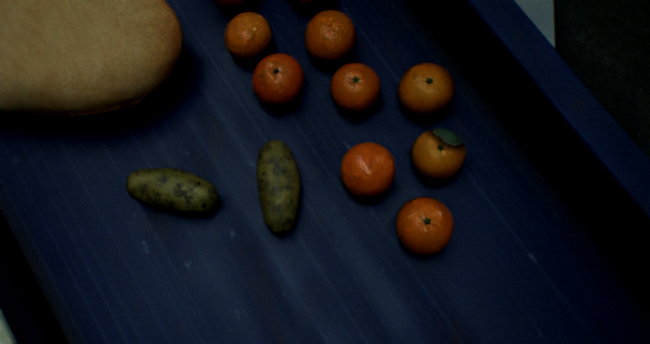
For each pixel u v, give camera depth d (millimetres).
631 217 607
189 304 721
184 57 793
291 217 705
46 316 736
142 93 722
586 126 605
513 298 683
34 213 769
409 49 761
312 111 757
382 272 705
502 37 635
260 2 798
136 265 739
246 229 734
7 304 660
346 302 702
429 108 705
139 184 723
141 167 766
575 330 669
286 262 719
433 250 672
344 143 744
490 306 683
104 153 776
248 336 706
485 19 642
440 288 694
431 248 669
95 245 750
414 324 688
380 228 716
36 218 767
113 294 734
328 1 788
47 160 783
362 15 778
